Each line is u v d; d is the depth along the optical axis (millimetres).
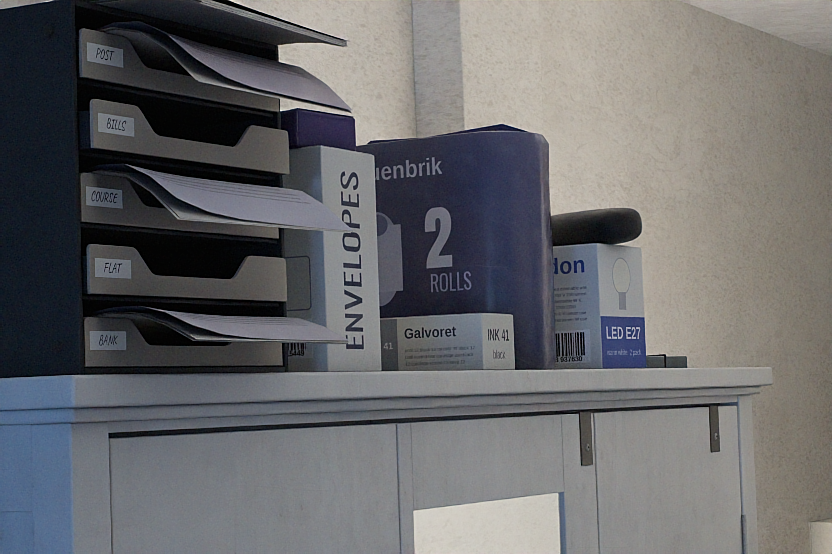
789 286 4301
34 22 1464
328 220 1585
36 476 1447
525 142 2048
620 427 2207
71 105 1446
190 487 1551
